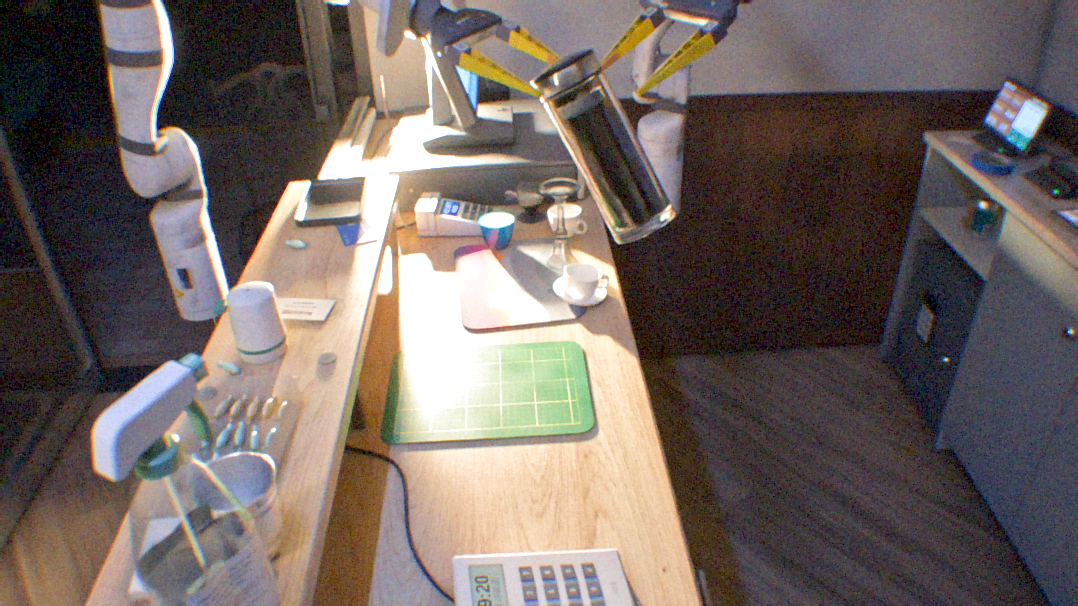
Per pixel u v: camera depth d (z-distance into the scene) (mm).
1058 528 1731
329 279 1154
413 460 1059
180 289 1334
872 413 2498
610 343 1266
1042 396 1788
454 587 828
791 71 2249
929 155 2299
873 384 2621
